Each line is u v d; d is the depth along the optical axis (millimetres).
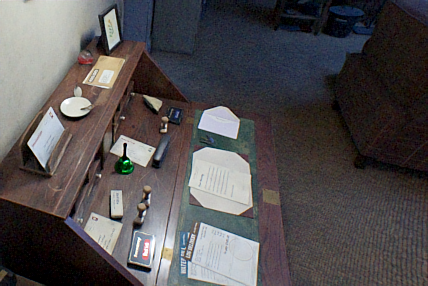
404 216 2003
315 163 2292
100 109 1190
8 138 1062
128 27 3283
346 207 2020
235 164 1335
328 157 2333
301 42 3678
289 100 2860
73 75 1374
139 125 1537
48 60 1241
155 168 1332
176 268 1014
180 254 1048
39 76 1192
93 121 1138
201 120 1553
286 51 3528
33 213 898
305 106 2789
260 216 1148
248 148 1407
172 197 1255
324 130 2551
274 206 1178
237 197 1208
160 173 1311
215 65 3342
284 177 2205
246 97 2911
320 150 2387
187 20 3334
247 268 1005
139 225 1135
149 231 1116
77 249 923
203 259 1031
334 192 2102
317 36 3783
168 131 1501
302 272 1723
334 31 3726
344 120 2637
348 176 2201
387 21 2174
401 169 2261
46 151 963
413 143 2009
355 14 3568
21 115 1116
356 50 2925
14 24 977
